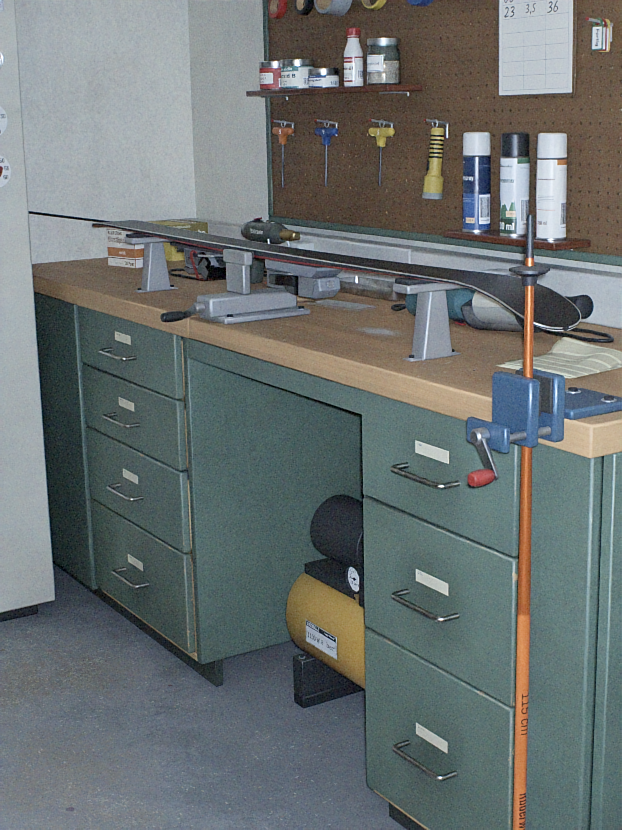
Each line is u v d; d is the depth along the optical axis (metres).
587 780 1.849
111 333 3.052
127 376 3.008
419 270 2.151
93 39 3.624
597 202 2.437
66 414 3.380
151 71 3.734
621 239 2.399
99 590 3.522
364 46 2.997
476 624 2.003
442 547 2.050
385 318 2.570
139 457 3.015
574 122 2.458
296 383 2.399
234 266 2.582
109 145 3.708
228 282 2.612
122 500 3.139
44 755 2.673
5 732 2.775
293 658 2.863
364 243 3.060
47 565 3.357
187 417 2.811
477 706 2.030
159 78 3.752
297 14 3.216
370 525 2.219
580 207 2.478
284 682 2.995
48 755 2.672
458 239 2.796
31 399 3.250
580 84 2.430
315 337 2.376
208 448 2.838
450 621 2.060
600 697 1.812
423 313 2.137
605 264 2.484
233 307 2.566
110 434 3.144
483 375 2.015
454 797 2.119
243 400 2.863
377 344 2.294
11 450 3.246
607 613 1.777
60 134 3.624
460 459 1.979
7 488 3.259
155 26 3.715
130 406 3.015
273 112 3.378
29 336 3.217
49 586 3.370
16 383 3.221
